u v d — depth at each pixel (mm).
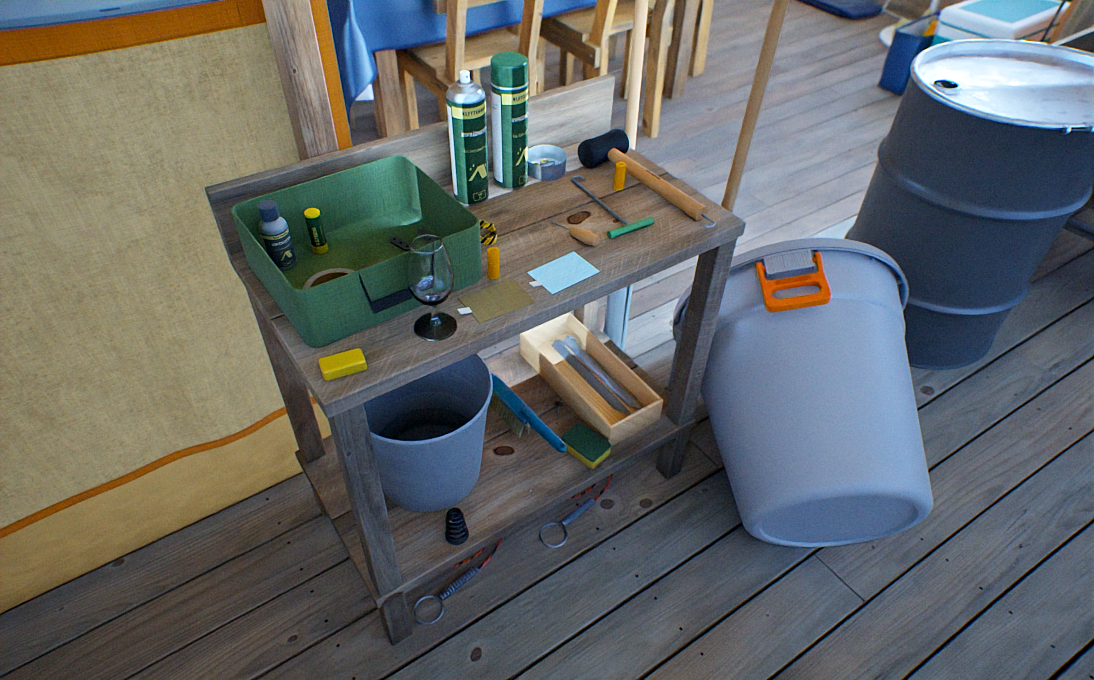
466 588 1599
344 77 2256
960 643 1535
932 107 1745
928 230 1865
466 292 1174
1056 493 1810
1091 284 2397
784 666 1502
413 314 1133
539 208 1354
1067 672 1507
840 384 1474
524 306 1151
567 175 1440
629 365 1820
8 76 1037
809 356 1508
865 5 4097
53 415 1362
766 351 1550
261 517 1723
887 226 1956
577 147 1520
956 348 2060
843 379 1478
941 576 1642
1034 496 1801
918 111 1789
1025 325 2251
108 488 1523
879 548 1689
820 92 3405
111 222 1208
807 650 1537
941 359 2087
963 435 1935
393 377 1041
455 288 1167
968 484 1823
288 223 1220
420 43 2408
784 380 1509
